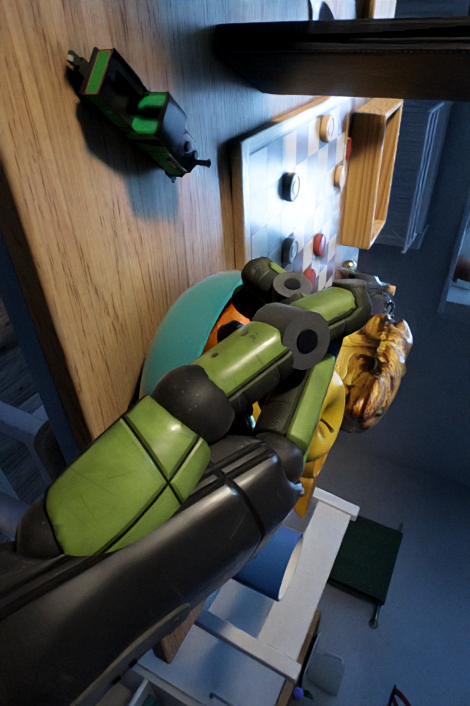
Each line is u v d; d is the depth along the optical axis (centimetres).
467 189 178.0
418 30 24.4
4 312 106.4
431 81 28.2
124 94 22.7
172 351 27.1
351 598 213.1
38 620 9.1
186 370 11.5
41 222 21.5
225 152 34.6
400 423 259.8
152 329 32.2
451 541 233.9
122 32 22.7
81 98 21.6
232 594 176.0
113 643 9.8
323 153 51.2
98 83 20.4
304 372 13.8
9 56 17.9
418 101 157.2
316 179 51.4
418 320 219.4
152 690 161.1
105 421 30.1
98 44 21.6
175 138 23.8
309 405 13.2
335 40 27.1
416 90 30.2
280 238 46.3
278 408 13.0
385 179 74.2
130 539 10.1
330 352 14.4
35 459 74.4
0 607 9.1
